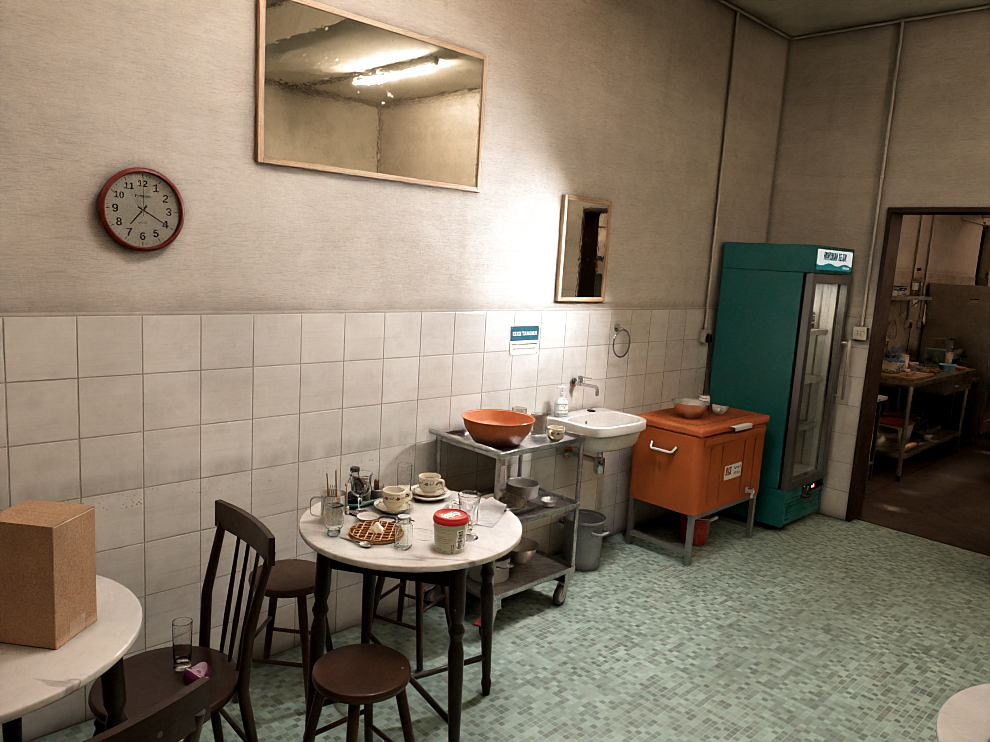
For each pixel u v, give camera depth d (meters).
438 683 2.962
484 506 2.729
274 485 2.979
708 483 4.255
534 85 3.648
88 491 2.497
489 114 3.476
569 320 4.087
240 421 2.837
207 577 2.284
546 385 4.038
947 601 4.011
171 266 2.580
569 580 3.687
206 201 2.630
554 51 3.708
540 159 3.753
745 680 3.118
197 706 1.347
